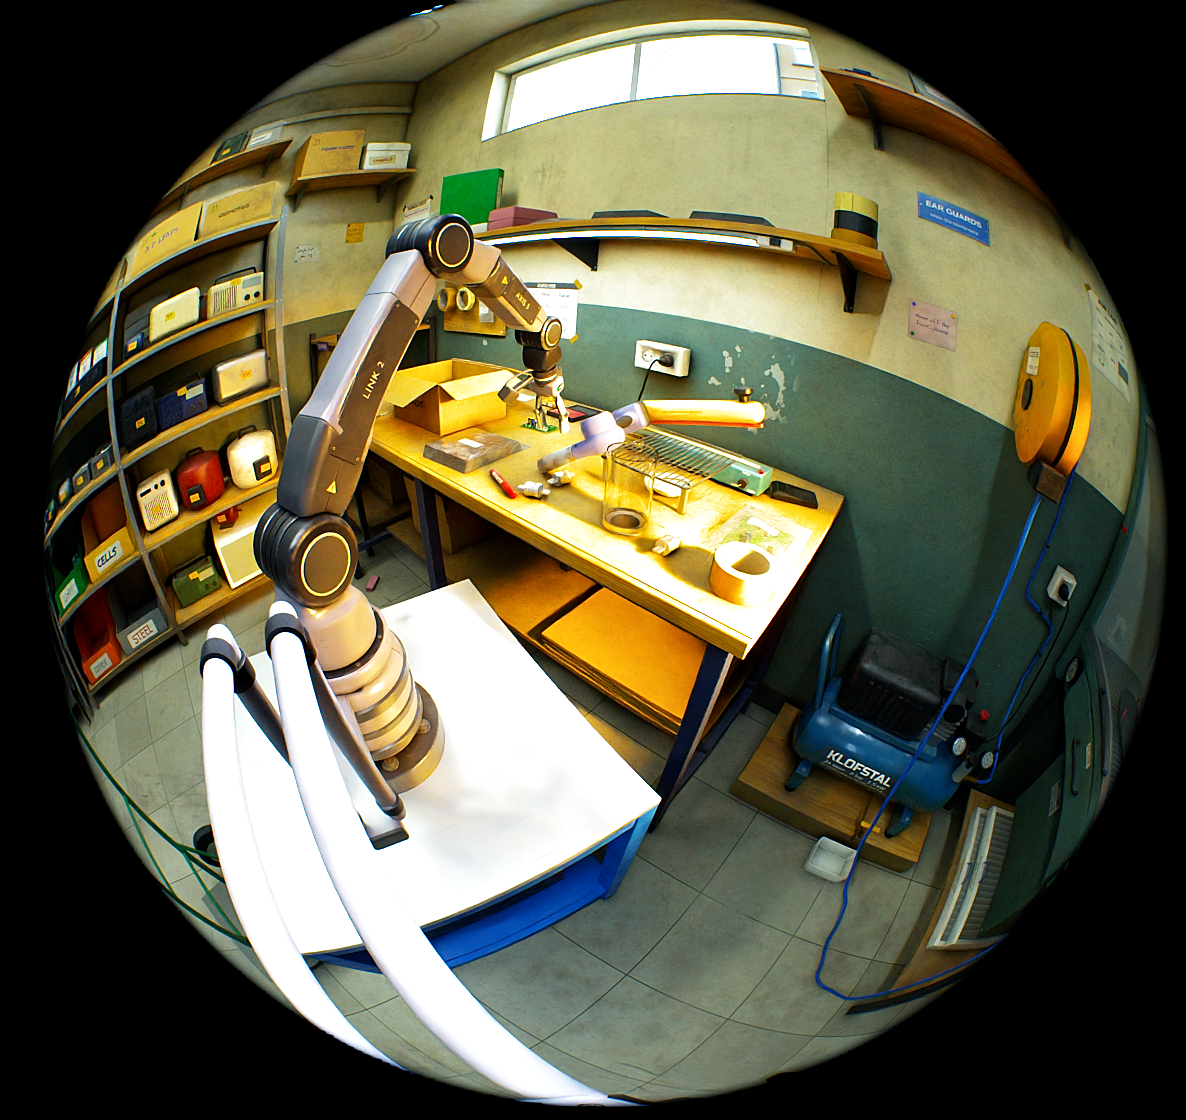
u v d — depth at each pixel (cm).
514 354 161.1
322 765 10.8
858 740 95.2
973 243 53.6
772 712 149.3
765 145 73.6
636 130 90.4
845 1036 30.7
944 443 82.7
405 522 200.9
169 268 76.8
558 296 137.2
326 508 37.1
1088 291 28.2
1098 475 49.9
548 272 135.3
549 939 78.7
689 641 142.4
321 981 43.9
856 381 92.3
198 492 126.6
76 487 60.1
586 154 104.0
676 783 91.6
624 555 75.9
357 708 42.6
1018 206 34.1
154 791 66.7
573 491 94.1
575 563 76.5
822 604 122.1
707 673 71.3
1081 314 36.1
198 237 86.1
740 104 68.6
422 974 5.3
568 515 85.6
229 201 74.6
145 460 116.8
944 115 23.2
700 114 77.0
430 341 186.6
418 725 52.9
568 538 79.0
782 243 66.7
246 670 17.5
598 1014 58.1
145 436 96.3
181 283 93.8
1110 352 31.2
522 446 113.2
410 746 52.9
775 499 99.5
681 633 145.4
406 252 36.7
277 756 49.3
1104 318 26.9
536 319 61.3
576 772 57.7
